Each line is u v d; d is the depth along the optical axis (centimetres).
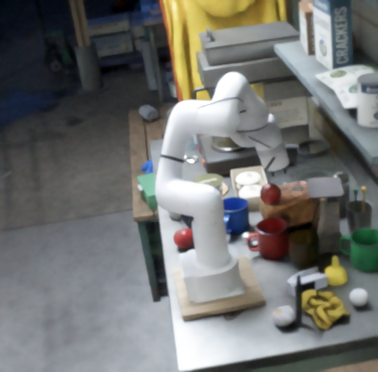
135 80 612.8
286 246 169.7
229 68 198.8
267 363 138.4
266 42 197.2
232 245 178.4
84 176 435.1
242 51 197.7
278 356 137.8
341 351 139.3
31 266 342.2
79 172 441.9
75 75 655.7
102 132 503.1
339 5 159.1
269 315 149.5
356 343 138.7
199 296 154.2
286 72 201.3
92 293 313.5
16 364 272.7
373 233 162.0
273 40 197.2
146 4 500.5
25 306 310.3
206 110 148.8
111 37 661.1
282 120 208.7
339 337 139.5
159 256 327.9
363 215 169.6
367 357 141.7
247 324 147.7
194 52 253.4
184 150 155.9
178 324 150.9
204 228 148.5
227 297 155.1
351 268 161.5
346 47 164.4
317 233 165.6
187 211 148.8
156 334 280.2
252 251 174.5
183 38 254.2
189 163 229.3
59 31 655.9
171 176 152.5
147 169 310.0
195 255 160.1
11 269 341.9
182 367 137.6
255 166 215.3
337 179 167.8
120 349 274.1
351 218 171.4
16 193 425.1
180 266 172.5
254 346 140.7
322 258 167.2
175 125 152.5
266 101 205.2
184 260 158.7
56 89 621.3
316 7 168.8
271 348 139.4
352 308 147.6
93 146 480.1
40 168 456.7
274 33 201.5
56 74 668.9
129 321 290.6
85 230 369.7
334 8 159.2
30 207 404.3
